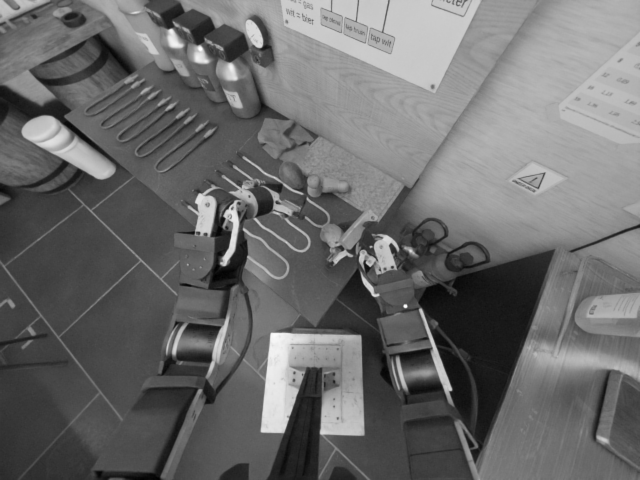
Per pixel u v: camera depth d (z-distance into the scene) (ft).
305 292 1.947
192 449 3.556
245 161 2.490
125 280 4.585
